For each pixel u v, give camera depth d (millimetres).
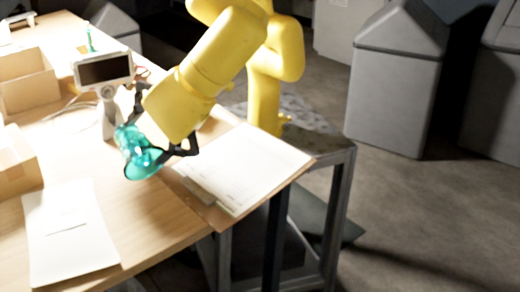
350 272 1276
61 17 2202
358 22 2474
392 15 1581
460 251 1294
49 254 671
